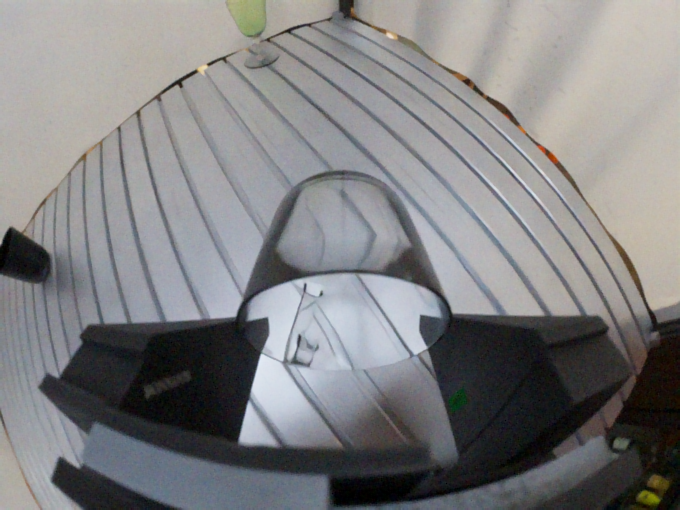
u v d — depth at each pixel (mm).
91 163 332
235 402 87
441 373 104
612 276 254
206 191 293
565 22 153
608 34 110
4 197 216
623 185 212
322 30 419
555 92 235
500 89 322
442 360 104
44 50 123
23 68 109
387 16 386
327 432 212
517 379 52
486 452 59
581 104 215
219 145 317
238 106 341
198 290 256
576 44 160
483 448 61
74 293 259
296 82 354
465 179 292
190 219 282
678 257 161
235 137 320
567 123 254
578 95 209
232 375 88
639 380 644
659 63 74
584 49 154
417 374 228
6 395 181
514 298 246
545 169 300
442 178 294
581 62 170
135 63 290
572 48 169
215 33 347
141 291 256
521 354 52
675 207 144
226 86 362
